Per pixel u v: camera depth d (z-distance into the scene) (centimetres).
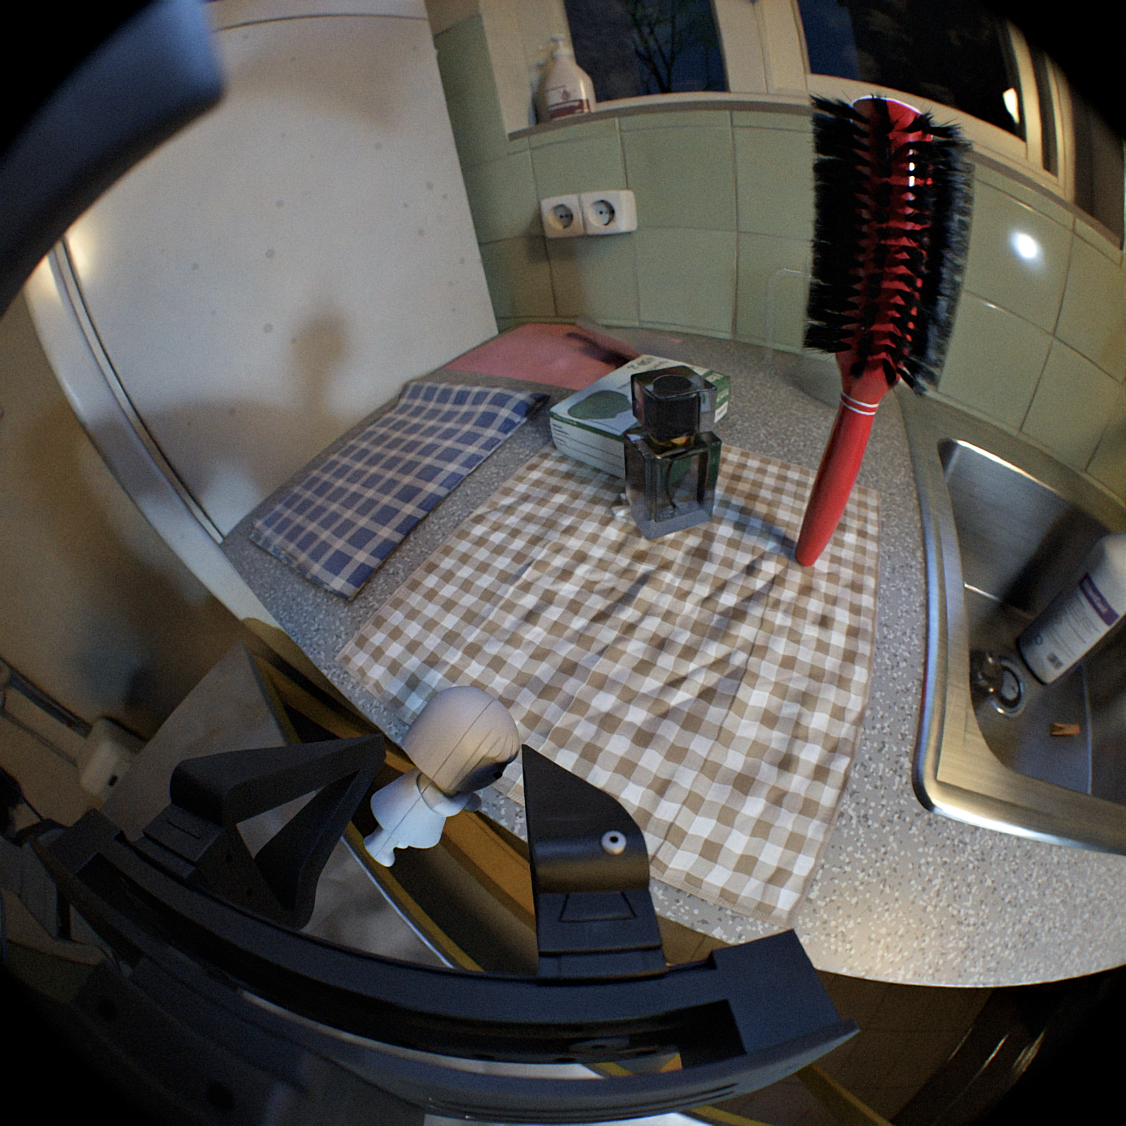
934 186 5.9
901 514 25.1
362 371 48.3
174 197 15.5
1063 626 22.3
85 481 44.2
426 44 22.8
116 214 10.7
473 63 28.2
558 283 57.7
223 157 17.0
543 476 33.1
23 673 30.3
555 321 63.9
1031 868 6.9
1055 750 20.1
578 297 58.1
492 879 65.4
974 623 35.0
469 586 26.4
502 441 37.8
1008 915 5.9
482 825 75.3
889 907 9.9
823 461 18.2
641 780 17.1
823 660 19.2
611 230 43.1
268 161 21.8
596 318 59.8
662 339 45.8
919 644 18.3
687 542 26.2
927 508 24.5
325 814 9.1
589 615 23.6
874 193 7.5
